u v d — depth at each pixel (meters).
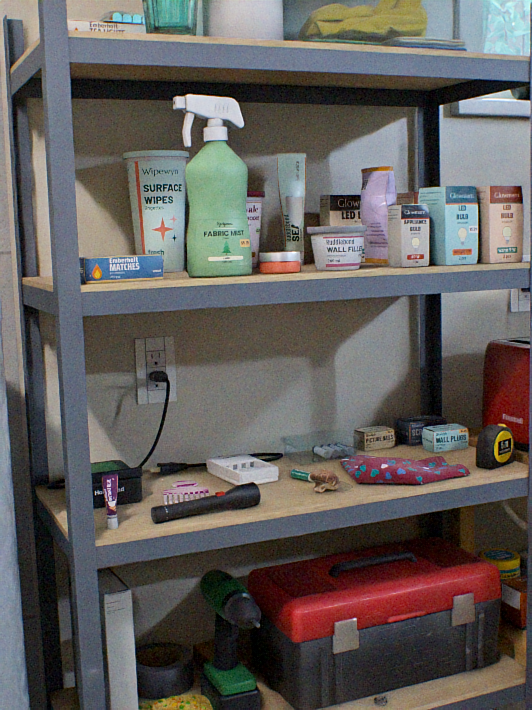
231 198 1.308
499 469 1.558
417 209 1.428
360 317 1.773
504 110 1.815
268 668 1.590
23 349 1.500
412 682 1.571
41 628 1.573
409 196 1.674
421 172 1.768
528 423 1.648
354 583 1.561
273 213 1.680
